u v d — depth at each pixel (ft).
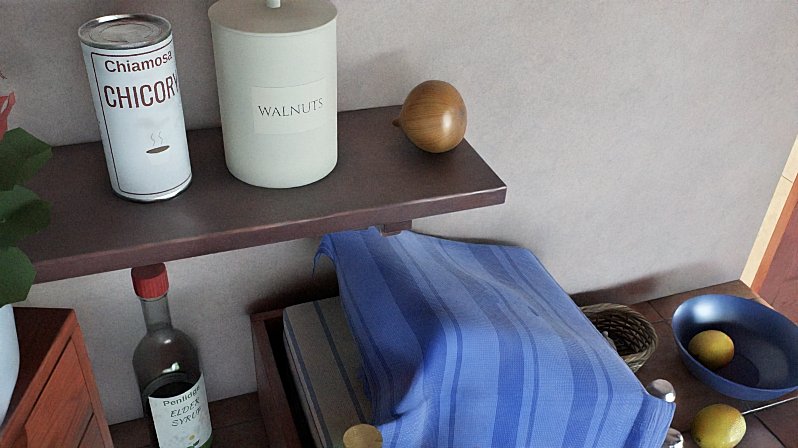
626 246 3.713
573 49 2.922
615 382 2.605
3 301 1.470
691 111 3.339
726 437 3.085
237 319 3.104
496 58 2.821
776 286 8.337
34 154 1.429
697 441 3.146
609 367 2.643
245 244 2.102
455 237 3.272
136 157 2.068
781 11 3.188
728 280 4.192
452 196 2.269
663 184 3.549
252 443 3.134
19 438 1.915
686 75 3.206
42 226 1.416
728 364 3.614
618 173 3.401
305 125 2.145
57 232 2.023
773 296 8.433
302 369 2.643
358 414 2.461
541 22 2.800
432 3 2.601
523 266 3.140
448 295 2.569
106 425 2.473
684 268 3.985
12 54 2.220
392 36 2.619
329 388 2.556
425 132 2.341
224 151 2.429
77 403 2.227
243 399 3.332
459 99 2.392
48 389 2.027
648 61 3.088
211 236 2.048
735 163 3.645
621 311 3.687
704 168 3.586
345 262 2.712
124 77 1.930
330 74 2.143
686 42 3.102
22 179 1.347
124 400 3.139
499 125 3.007
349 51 2.594
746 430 3.302
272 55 1.992
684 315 3.661
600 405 2.573
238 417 3.246
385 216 2.221
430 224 3.178
